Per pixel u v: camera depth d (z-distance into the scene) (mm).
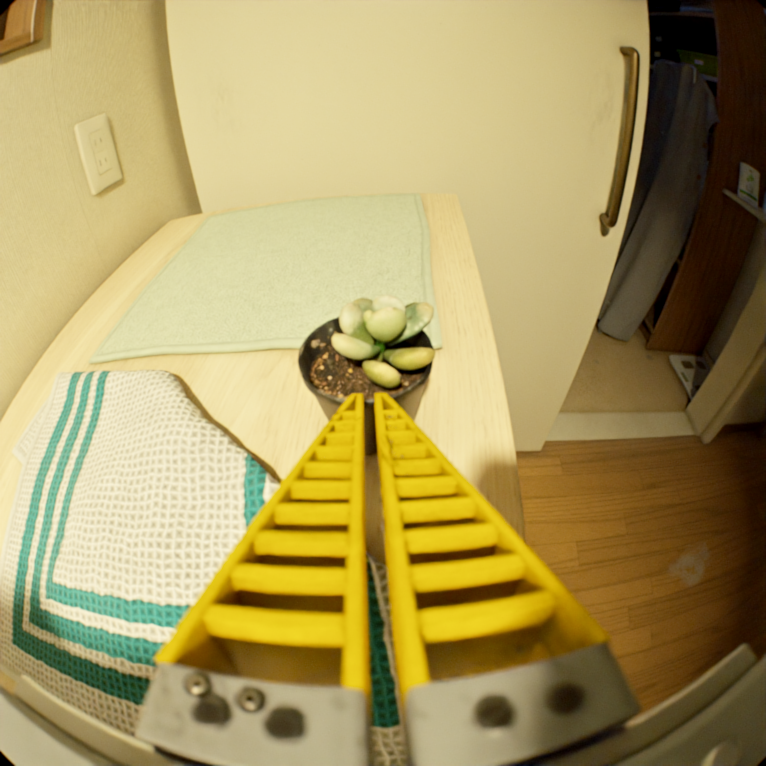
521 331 779
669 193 952
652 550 833
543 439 1067
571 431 1163
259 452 206
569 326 754
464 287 313
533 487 1039
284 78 428
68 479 183
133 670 107
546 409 964
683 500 922
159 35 325
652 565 801
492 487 185
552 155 493
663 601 713
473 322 278
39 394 252
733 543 759
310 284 321
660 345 1395
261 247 388
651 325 1396
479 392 230
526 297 713
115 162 364
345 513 66
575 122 440
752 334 757
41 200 254
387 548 67
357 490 73
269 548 56
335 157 537
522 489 1038
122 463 182
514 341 801
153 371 234
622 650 648
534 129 465
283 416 224
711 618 613
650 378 1308
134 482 174
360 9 336
